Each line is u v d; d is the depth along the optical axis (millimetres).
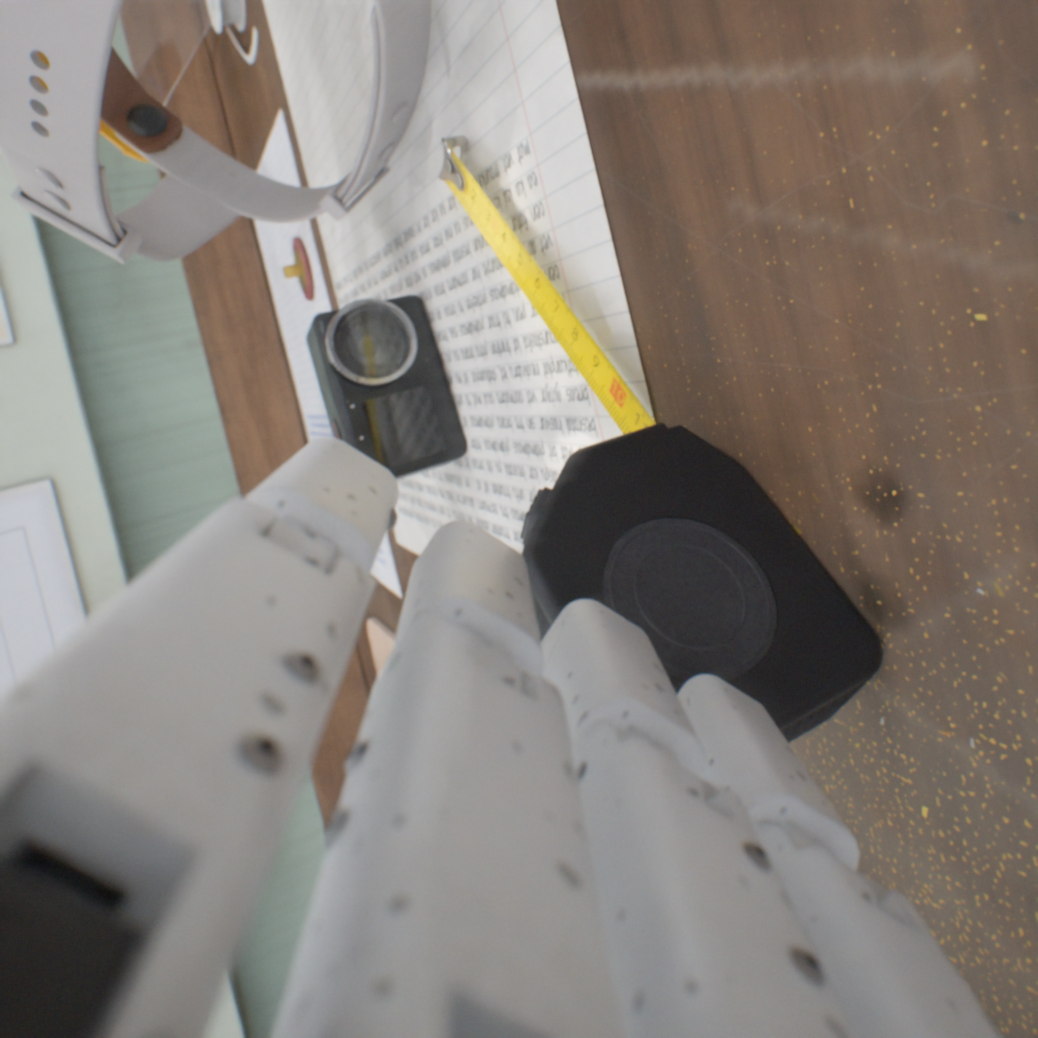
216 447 662
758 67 133
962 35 101
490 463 288
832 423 136
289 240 539
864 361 127
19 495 568
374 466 101
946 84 105
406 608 88
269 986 648
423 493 379
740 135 140
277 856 658
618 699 81
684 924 51
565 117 189
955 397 114
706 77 144
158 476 642
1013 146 99
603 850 63
